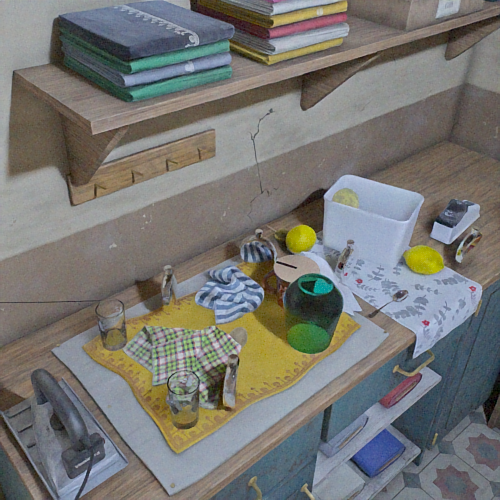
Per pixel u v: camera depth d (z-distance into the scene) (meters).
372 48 1.231
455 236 1.669
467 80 2.103
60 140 1.151
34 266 1.246
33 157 1.130
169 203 1.421
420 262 1.489
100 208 1.290
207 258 1.561
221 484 1.042
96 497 1.006
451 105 2.127
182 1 1.190
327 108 1.660
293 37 1.095
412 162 2.052
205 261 1.550
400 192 1.587
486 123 2.108
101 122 0.879
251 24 1.092
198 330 1.281
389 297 1.450
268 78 1.068
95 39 0.945
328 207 1.535
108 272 1.393
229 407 1.115
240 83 1.028
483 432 2.152
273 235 1.659
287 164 1.656
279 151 1.607
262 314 1.369
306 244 1.547
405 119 1.964
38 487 1.019
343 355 1.278
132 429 1.108
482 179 1.963
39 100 1.086
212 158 1.448
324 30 1.141
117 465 1.040
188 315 1.359
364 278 1.508
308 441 1.251
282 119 1.554
